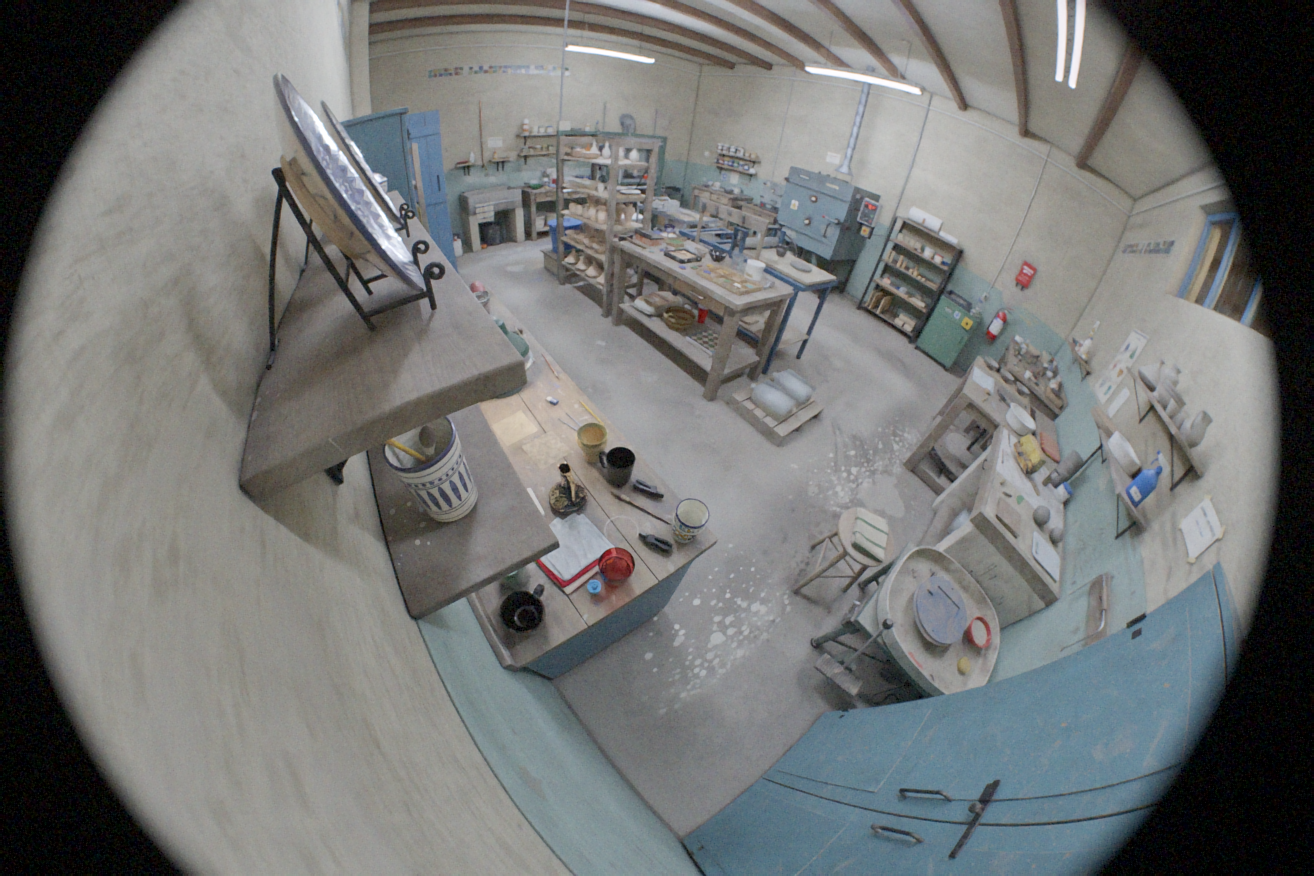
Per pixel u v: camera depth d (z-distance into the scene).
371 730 0.130
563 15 2.189
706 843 0.664
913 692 1.182
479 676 0.415
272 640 0.099
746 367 2.549
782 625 1.466
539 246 4.553
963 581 1.132
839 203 3.211
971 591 1.098
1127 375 0.848
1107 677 0.164
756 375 2.693
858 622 1.088
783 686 1.264
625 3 1.896
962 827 0.193
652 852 0.409
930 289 3.537
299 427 0.155
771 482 2.052
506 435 1.100
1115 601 0.418
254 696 0.066
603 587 0.806
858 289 4.424
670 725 1.144
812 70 2.139
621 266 2.672
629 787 0.934
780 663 1.338
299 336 0.220
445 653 0.346
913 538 1.824
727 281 2.069
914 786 0.389
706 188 5.109
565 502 0.905
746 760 1.038
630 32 2.780
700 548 0.900
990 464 1.283
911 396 2.909
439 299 0.263
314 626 0.144
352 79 1.366
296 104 0.106
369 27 1.305
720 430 2.313
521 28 2.486
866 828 0.368
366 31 1.081
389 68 2.126
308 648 0.125
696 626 1.452
